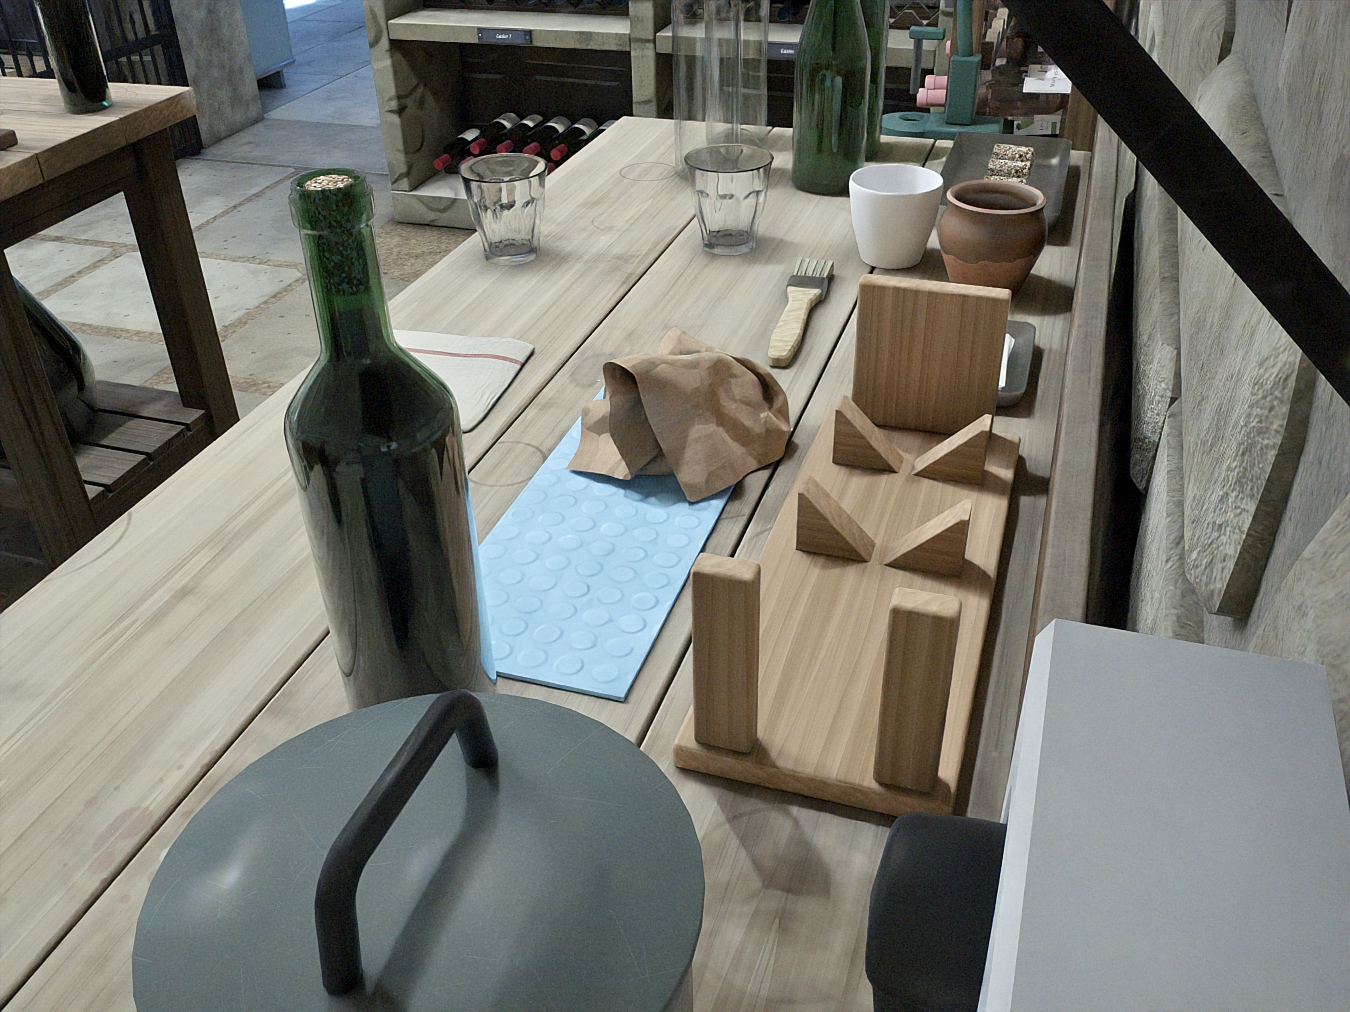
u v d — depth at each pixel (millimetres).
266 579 746
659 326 1037
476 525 790
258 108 4678
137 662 682
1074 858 180
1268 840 182
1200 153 125
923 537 703
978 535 740
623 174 1379
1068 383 749
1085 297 854
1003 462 810
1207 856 180
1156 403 713
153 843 571
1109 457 991
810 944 517
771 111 3570
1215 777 193
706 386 812
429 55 3604
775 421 840
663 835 342
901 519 757
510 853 328
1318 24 343
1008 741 615
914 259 1128
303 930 309
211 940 310
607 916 314
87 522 1995
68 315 3184
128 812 588
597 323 1047
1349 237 278
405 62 3484
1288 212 443
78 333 3088
